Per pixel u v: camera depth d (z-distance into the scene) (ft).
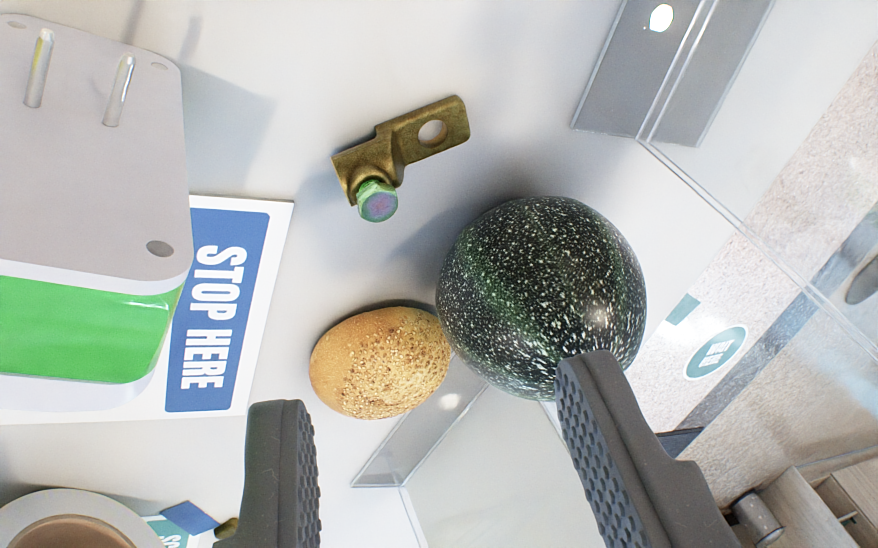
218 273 0.829
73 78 0.484
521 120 0.858
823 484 14.474
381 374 0.945
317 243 0.870
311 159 0.775
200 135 0.696
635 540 0.331
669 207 1.118
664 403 7.875
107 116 0.449
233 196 0.764
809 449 13.563
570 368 0.422
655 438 0.366
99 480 1.036
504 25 0.747
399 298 1.009
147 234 0.378
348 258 0.911
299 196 0.806
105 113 0.449
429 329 0.986
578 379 0.409
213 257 0.808
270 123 0.720
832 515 12.799
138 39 0.596
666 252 1.212
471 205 0.931
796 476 13.705
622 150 0.972
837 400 11.655
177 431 1.026
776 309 7.352
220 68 0.652
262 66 0.669
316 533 0.379
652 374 7.132
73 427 0.926
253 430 0.385
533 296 0.763
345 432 1.212
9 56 0.458
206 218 0.764
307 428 0.418
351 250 0.902
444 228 0.942
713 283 6.261
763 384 9.001
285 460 0.365
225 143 0.715
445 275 0.861
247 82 0.675
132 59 0.430
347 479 1.341
